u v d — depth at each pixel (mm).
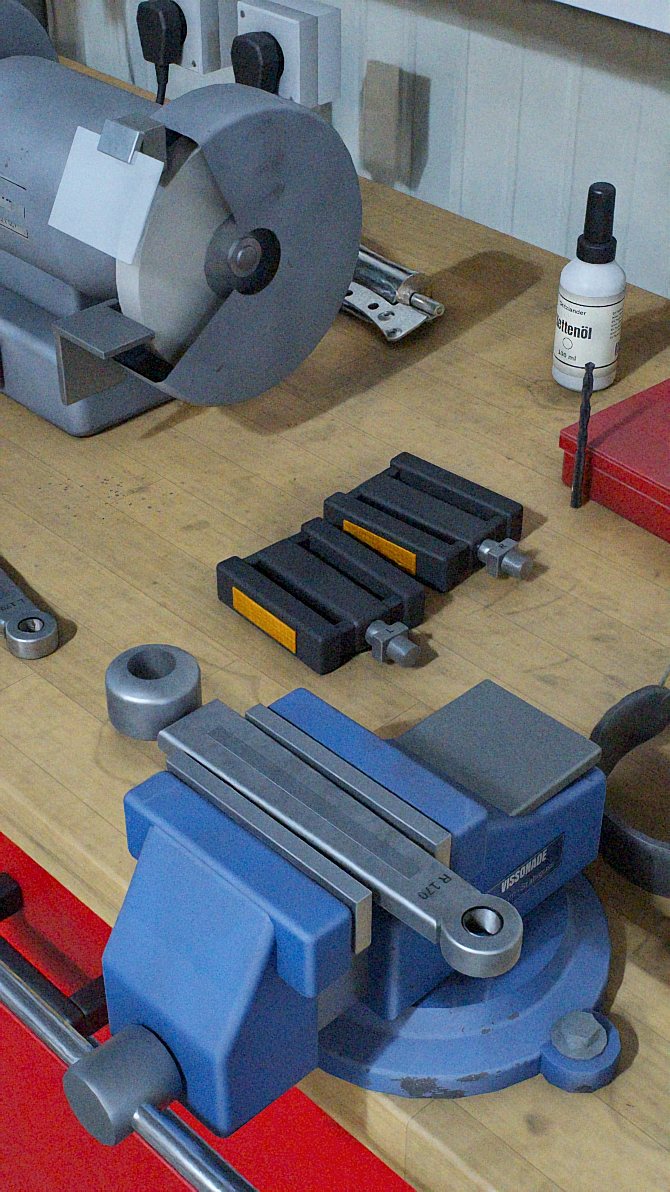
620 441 992
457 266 1267
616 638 900
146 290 940
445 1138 647
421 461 996
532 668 879
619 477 979
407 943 631
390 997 646
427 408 1096
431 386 1119
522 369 1139
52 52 1168
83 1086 585
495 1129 651
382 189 1383
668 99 1337
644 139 1370
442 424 1080
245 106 921
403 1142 662
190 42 1421
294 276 1000
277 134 941
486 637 900
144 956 600
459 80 1490
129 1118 585
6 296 1095
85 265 1007
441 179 1555
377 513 951
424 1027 663
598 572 949
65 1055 609
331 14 1339
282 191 963
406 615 897
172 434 1068
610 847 748
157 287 945
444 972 664
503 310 1209
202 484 1021
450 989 668
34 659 884
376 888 572
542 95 1428
